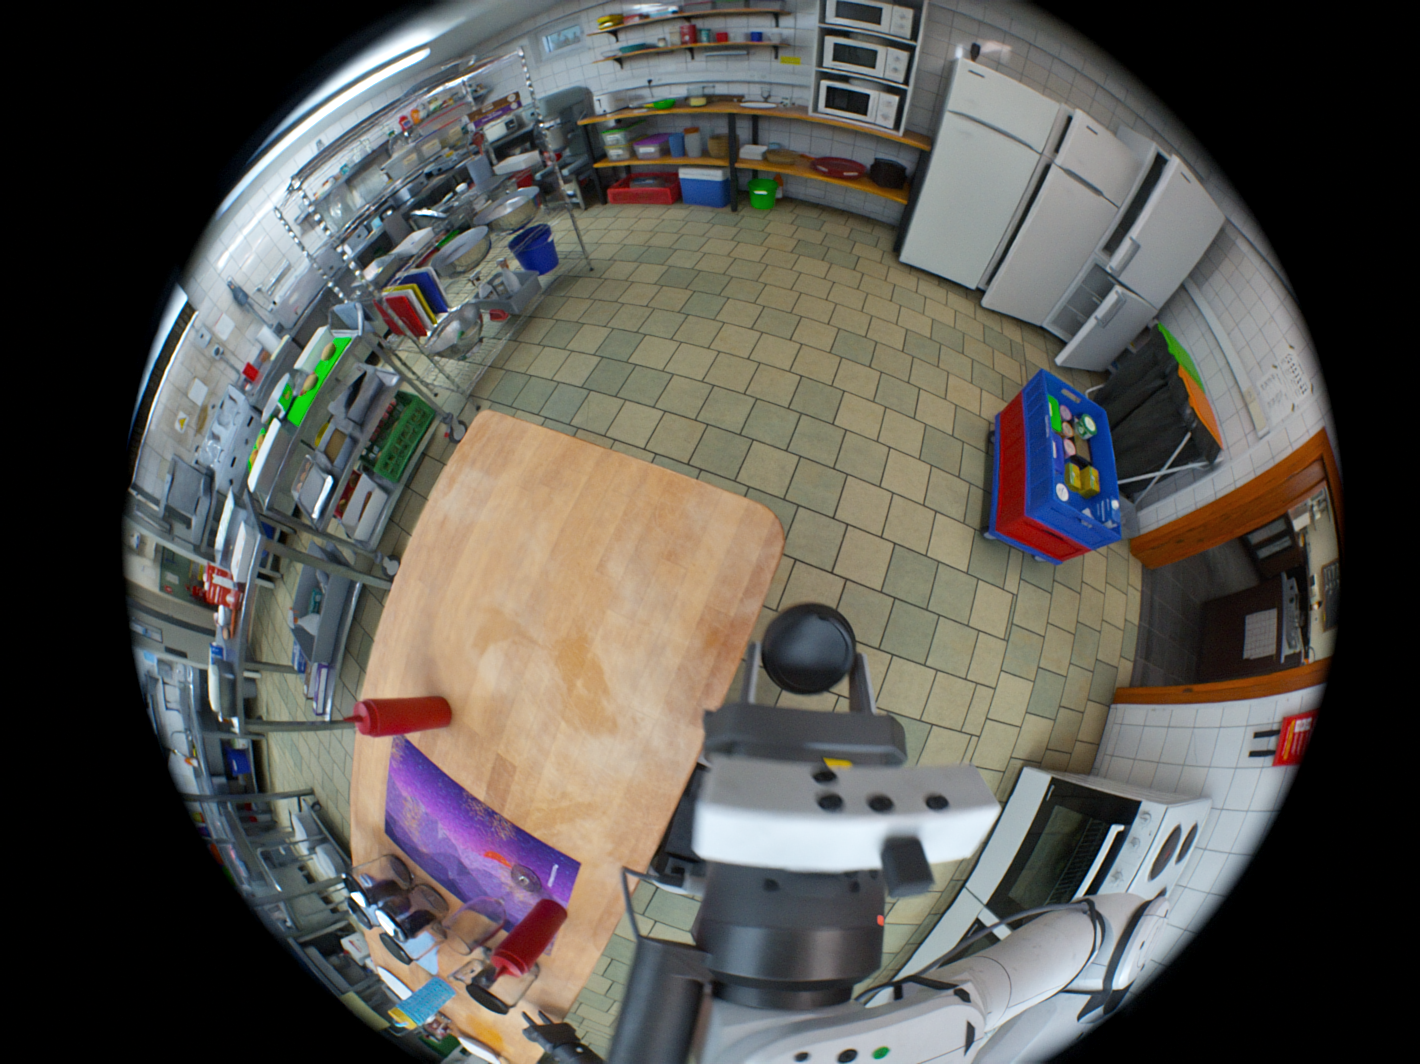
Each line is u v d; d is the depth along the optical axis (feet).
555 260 5.657
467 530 1.773
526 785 1.398
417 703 1.278
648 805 1.387
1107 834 1.539
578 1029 1.980
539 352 5.706
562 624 1.628
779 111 4.121
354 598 3.766
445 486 1.858
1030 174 2.886
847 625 0.802
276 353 2.917
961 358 5.497
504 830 1.308
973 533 4.600
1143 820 1.178
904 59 2.068
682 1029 0.170
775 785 0.299
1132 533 4.139
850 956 0.248
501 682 1.546
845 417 5.124
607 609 1.646
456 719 1.482
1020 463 3.756
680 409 5.212
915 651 4.200
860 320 5.714
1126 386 4.085
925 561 4.513
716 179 6.203
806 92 4.088
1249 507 1.538
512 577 1.695
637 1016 0.179
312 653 3.042
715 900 0.363
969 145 3.024
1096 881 1.232
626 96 4.544
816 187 6.676
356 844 1.101
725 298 5.900
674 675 1.560
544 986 0.909
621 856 1.302
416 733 1.442
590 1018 2.197
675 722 1.501
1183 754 1.694
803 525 4.686
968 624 4.265
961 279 5.892
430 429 4.516
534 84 3.909
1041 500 3.163
